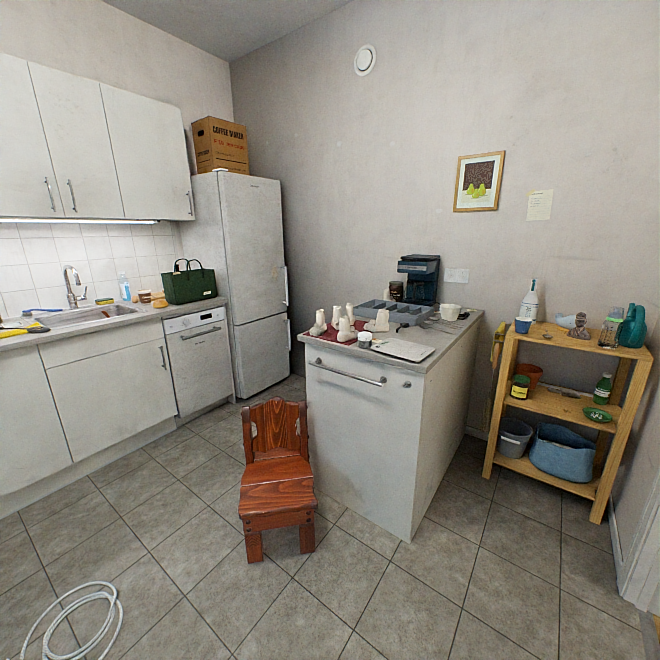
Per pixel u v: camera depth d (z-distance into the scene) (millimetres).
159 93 2261
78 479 1804
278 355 2797
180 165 2148
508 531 1476
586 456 1524
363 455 1454
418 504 1427
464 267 1929
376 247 2250
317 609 1178
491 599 1206
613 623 1130
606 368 1636
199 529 1497
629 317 1396
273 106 2483
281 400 1492
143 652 1062
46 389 1567
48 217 1680
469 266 1911
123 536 1466
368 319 1738
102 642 1088
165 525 1519
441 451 1643
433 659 1039
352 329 1410
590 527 1492
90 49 1918
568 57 1440
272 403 1487
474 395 2088
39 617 1160
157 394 2035
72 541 1444
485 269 1862
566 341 1436
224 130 2222
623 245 1484
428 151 1890
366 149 2117
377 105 2002
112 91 1777
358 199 2242
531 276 1734
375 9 1873
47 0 1738
